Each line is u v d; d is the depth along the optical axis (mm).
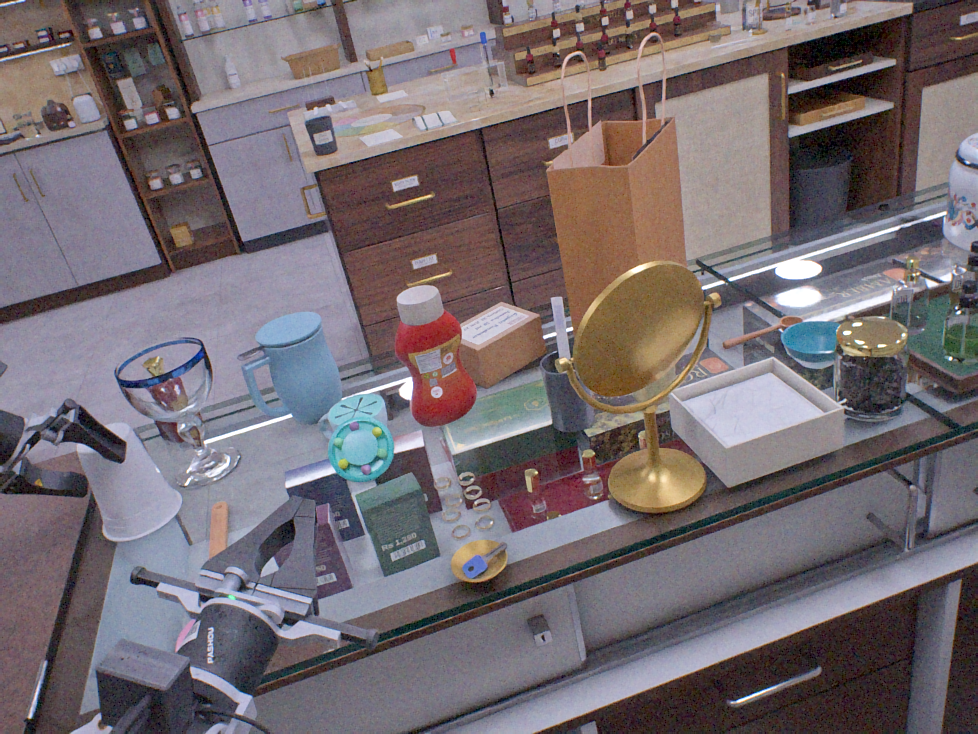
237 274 4358
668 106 2497
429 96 2785
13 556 969
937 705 1062
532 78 2578
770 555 951
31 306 4426
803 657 1006
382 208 2389
